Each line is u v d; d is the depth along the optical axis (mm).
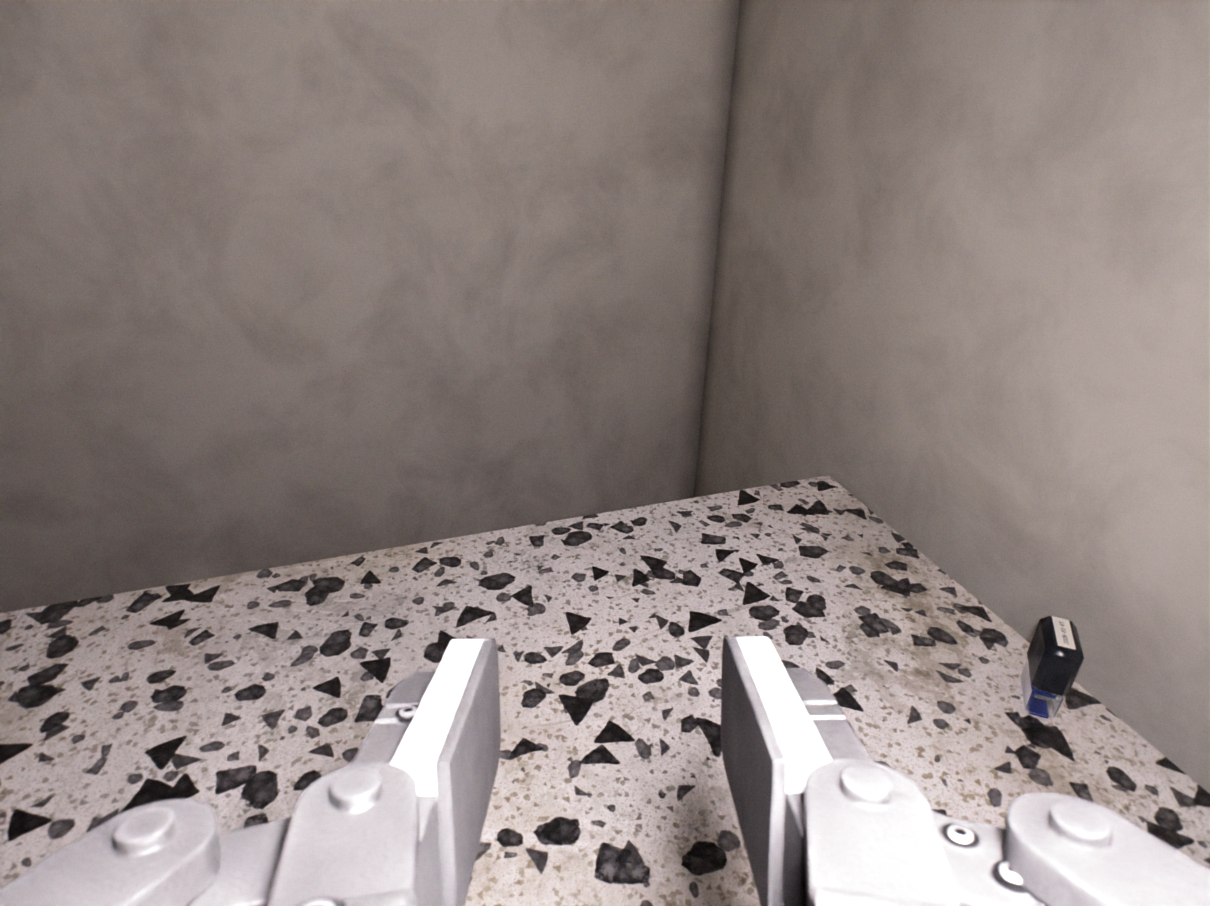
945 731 580
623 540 797
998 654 657
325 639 653
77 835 487
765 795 89
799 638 669
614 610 697
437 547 778
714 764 548
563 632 669
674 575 746
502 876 470
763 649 113
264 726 569
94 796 513
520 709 589
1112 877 65
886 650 658
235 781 526
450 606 696
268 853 76
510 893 461
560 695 603
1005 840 73
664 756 553
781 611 701
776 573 752
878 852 68
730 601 712
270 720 574
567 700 599
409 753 86
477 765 102
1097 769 552
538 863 478
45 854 476
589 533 807
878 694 612
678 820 507
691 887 467
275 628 664
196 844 70
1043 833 70
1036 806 74
